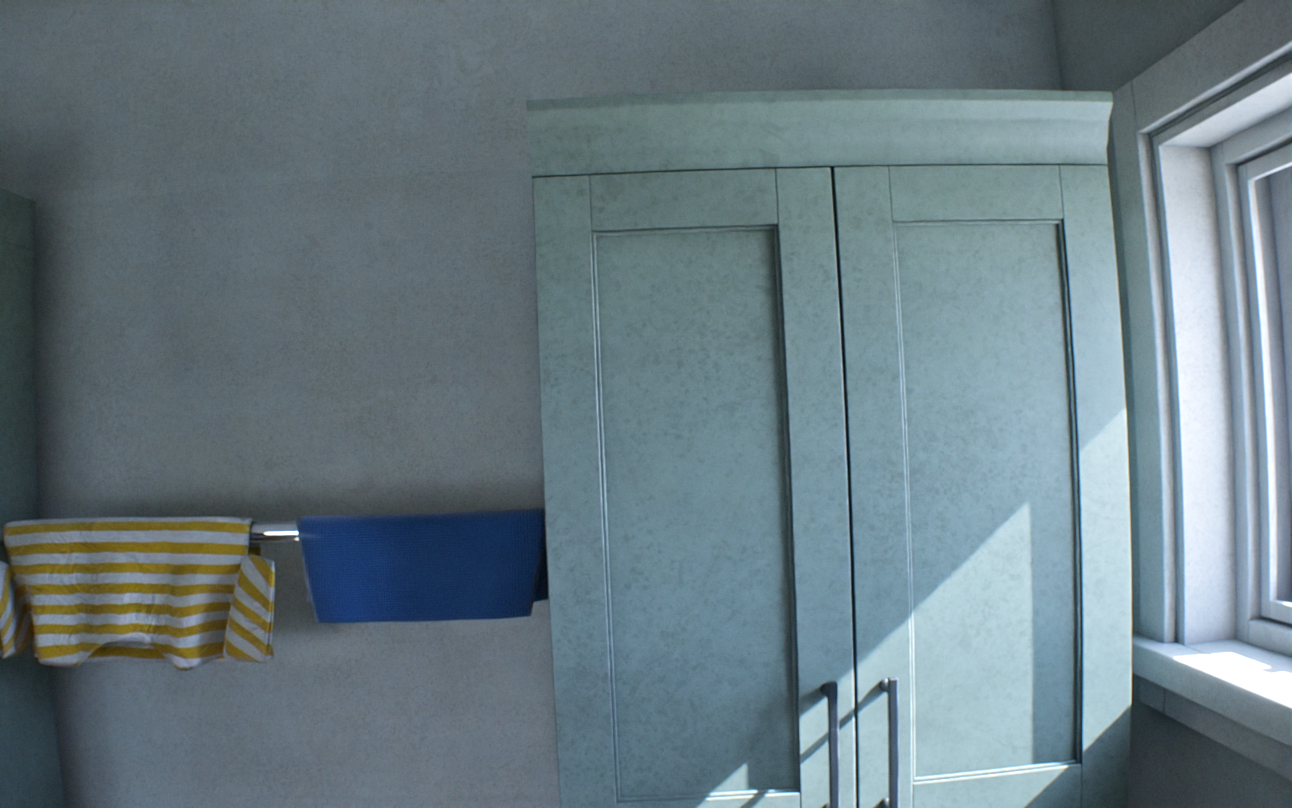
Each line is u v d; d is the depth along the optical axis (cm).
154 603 118.8
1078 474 109.8
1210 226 116.4
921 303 110.8
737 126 109.5
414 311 141.7
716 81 143.2
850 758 108.3
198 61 142.7
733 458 110.1
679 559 109.7
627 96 107.7
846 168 110.4
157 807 139.0
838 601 108.8
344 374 141.4
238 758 139.4
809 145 110.4
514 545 118.5
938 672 109.5
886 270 110.1
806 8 143.7
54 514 140.3
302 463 140.9
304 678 139.9
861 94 107.9
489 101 142.8
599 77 143.1
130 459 140.7
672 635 109.4
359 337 141.6
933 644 109.6
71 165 142.1
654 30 143.4
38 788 130.8
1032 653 109.6
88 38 142.7
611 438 110.0
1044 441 110.4
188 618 117.7
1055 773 108.4
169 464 140.7
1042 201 110.5
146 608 118.7
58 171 142.0
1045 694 109.5
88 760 139.1
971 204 110.4
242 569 117.5
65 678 139.5
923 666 109.5
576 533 108.9
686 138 109.7
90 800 138.9
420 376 141.5
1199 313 116.0
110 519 119.7
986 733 109.3
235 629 117.0
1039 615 109.8
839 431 109.5
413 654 140.1
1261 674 98.0
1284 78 90.0
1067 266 110.4
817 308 109.9
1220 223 116.0
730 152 110.6
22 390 135.9
